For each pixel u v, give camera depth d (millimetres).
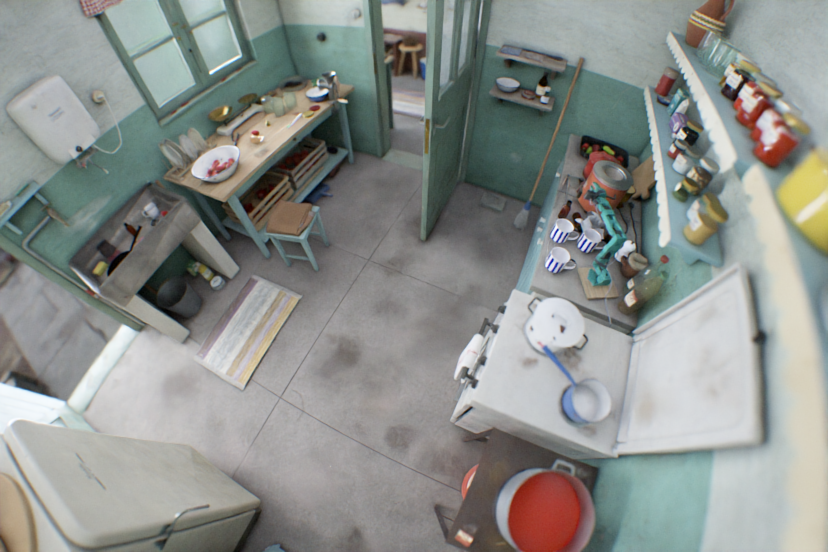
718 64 937
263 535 1430
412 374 1921
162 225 1535
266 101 2238
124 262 1392
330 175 2800
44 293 2248
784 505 336
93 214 1474
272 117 2102
